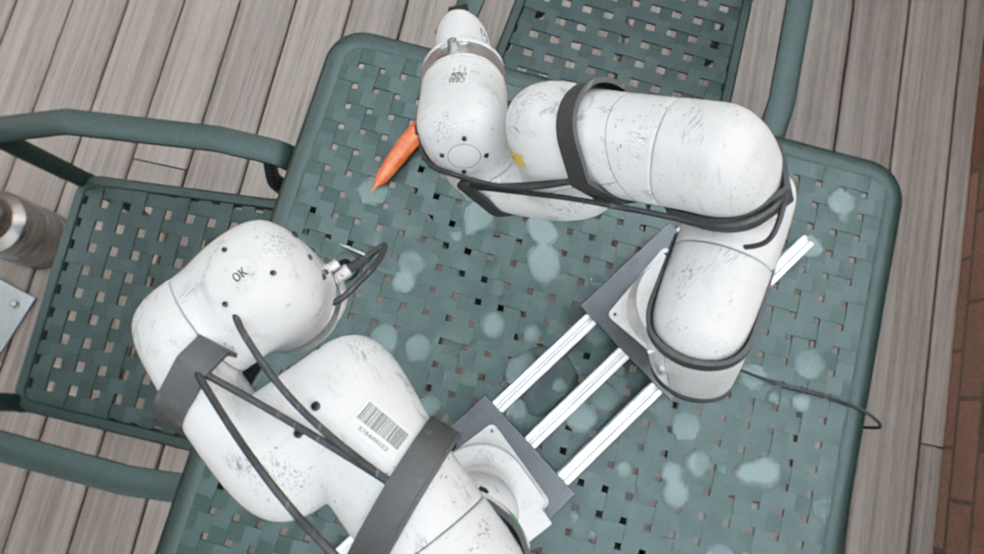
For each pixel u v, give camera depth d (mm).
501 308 1205
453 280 1043
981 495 1544
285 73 1883
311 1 1923
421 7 1919
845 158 1078
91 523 1670
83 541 1663
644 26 1449
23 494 1682
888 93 1874
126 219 1372
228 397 431
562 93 542
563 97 534
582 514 982
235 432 391
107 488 1051
